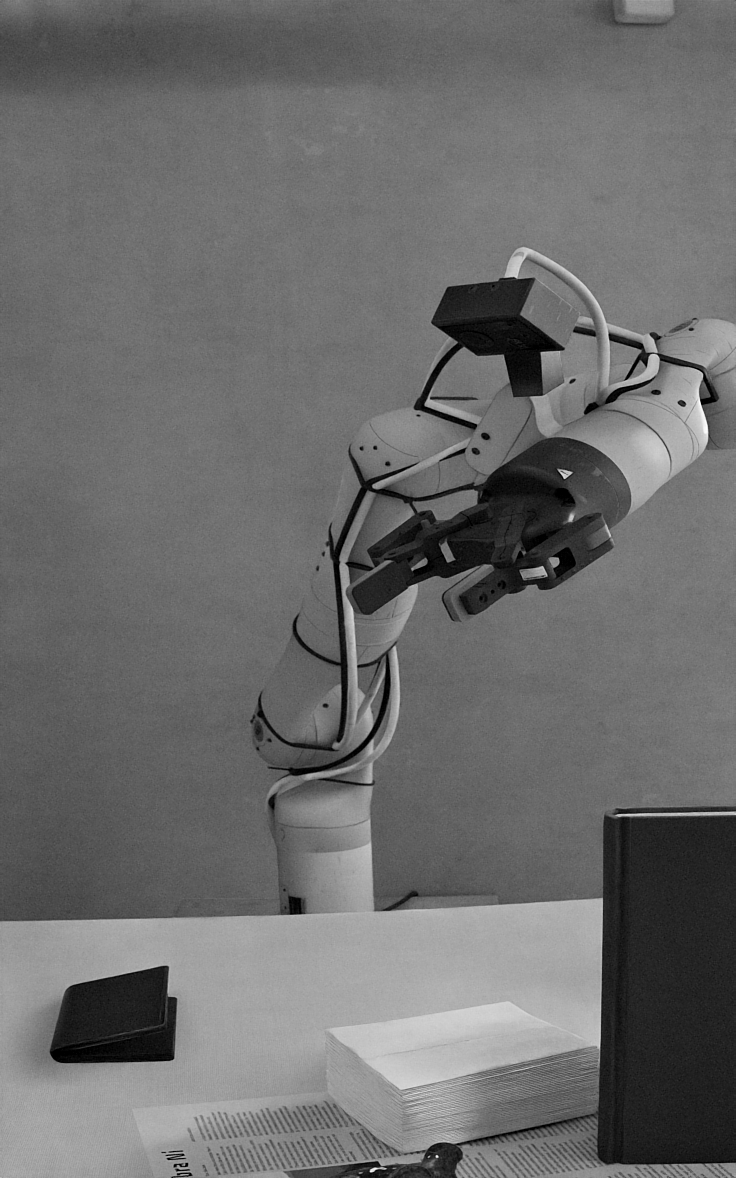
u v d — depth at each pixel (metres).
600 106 2.381
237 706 2.452
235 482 2.412
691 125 2.394
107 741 2.445
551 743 2.494
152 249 2.361
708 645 2.493
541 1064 0.861
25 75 2.314
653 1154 0.808
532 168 2.386
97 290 2.363
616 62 2.374
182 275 2.369
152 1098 0.925
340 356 2.400
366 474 1.326
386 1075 0.848
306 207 2.370
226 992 1.123
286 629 2.444
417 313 2.401
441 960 1.185
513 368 0.962
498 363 2.418
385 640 1.471
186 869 2.477
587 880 2.525
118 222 2.353
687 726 2.506
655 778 2.513
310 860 1.602
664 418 1.003
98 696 2.436
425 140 2.369
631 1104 0.806
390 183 2.374
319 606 1.449
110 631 2.425
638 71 2.378
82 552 2.408
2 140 2.325
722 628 2.491
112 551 2.411
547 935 1.231
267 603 2.437
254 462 2.410
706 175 2.405
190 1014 1.077
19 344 2.365
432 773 2.486
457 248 2.393
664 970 0.794
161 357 2.382
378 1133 0.861
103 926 1.266
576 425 0.989
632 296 2.420
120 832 2.463
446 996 1.104
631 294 2.419
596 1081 0.875
